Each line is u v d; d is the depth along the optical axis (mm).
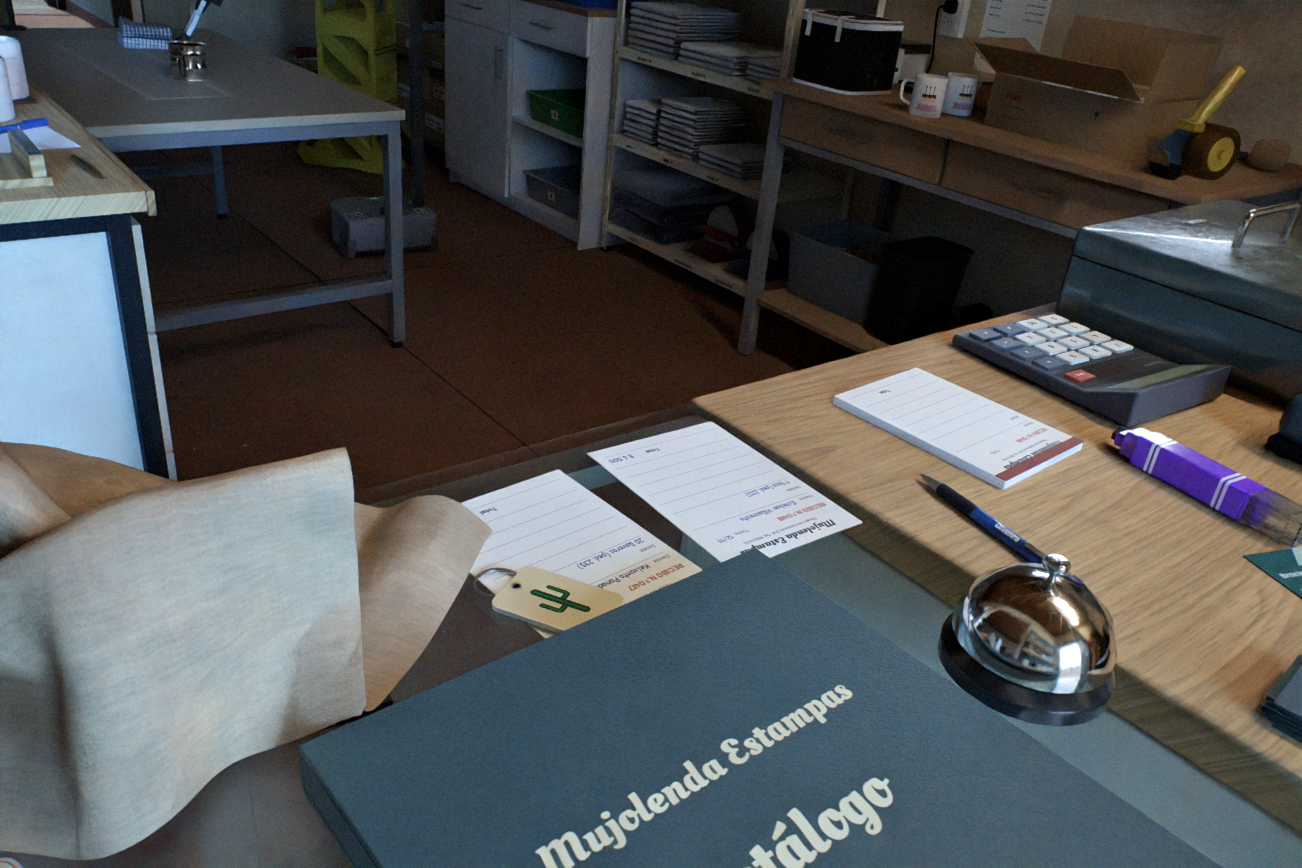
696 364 3188
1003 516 644
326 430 2598
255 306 2740
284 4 6118
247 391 2747
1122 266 924
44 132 1606
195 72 2862
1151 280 906
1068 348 880
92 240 1418
